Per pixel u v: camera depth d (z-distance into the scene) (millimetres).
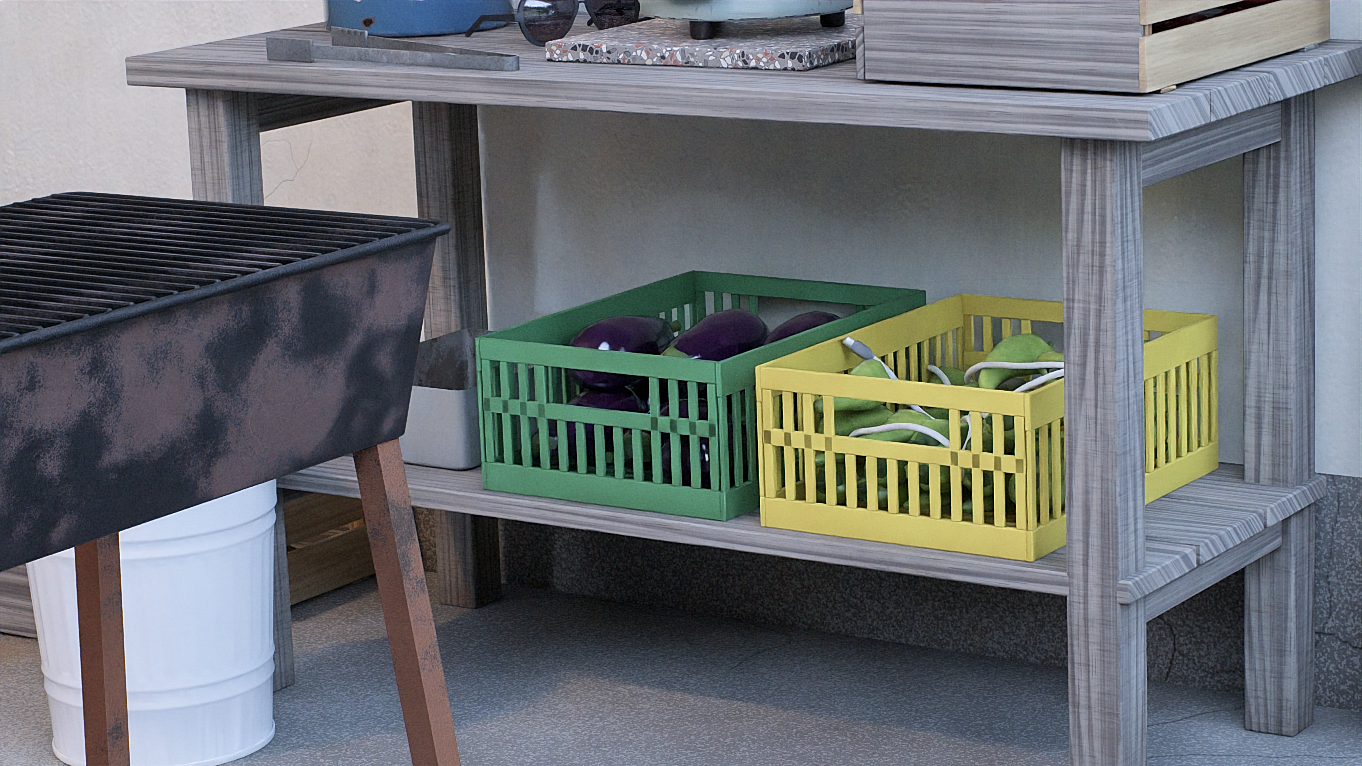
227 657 3529
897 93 3143
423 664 2248
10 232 2223
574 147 3992
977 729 3565
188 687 3508
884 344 3527
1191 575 3289
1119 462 3113
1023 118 3060
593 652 3885
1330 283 3494
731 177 3878
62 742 3570
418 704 2254
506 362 3509
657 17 3453
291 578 4100
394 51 3477
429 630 2253
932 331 3607
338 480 3641
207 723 3530
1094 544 3142
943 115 3106
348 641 3964
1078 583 3160
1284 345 3415
